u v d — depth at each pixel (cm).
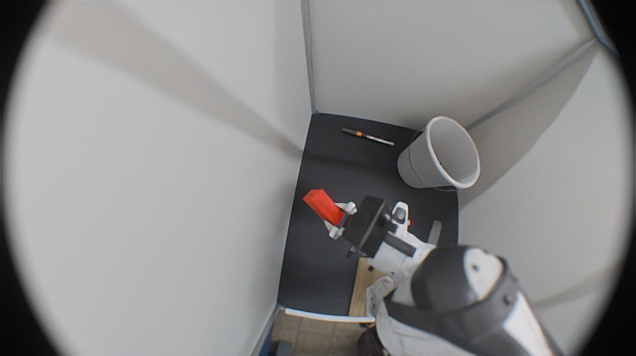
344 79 48.7
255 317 23.6
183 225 9.1
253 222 23.7
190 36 6.1
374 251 13.5
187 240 9.4
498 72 21.7
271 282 36.6
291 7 19.6
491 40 15.6
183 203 9.2
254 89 17.7
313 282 47.2
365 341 79.5
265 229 29.9
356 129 68.9
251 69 15.6
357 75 45.7
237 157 17.1
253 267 24.0
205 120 10.7
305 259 50.4
